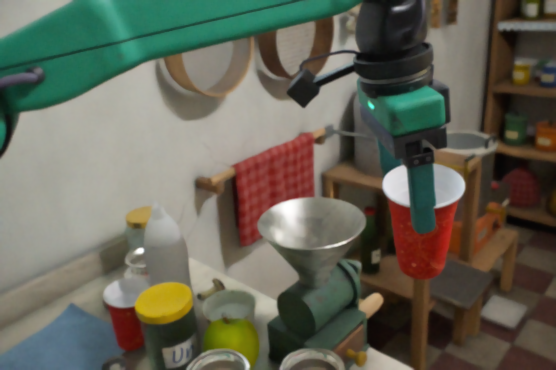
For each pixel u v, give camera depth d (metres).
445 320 2.149
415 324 1.637
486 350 1.969
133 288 0.889
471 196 1.737
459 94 2.434
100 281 1.091
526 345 1.977
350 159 1.785
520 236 2.726
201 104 1.247
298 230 0.797
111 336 0.913
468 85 2.494
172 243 0.829
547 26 2.317
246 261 1.505
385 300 2.188
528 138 2.778
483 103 2.702
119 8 0.316
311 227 0.800
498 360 1.916
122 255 1.141
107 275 1.111
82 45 0.313
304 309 0.740
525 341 1.997
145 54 0.332
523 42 2.685
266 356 0.840
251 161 1.304
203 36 0.342
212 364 0.698
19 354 0.888
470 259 1.841
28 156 0.957
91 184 1.069
